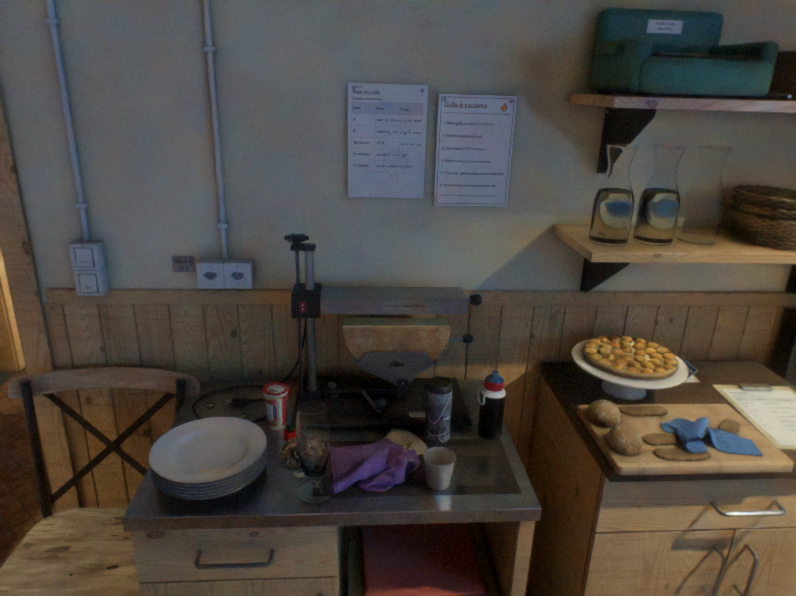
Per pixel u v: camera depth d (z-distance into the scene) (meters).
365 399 1.671
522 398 1.902
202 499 1.292
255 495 1.309
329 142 1.584
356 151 1.586
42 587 1.469
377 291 1.597
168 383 1.710
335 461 1.426
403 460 1.369
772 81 1.505
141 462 1.882
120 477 1.896
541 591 1.834
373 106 1.549
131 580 1.497
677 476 1.357
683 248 1.490
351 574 1.526
